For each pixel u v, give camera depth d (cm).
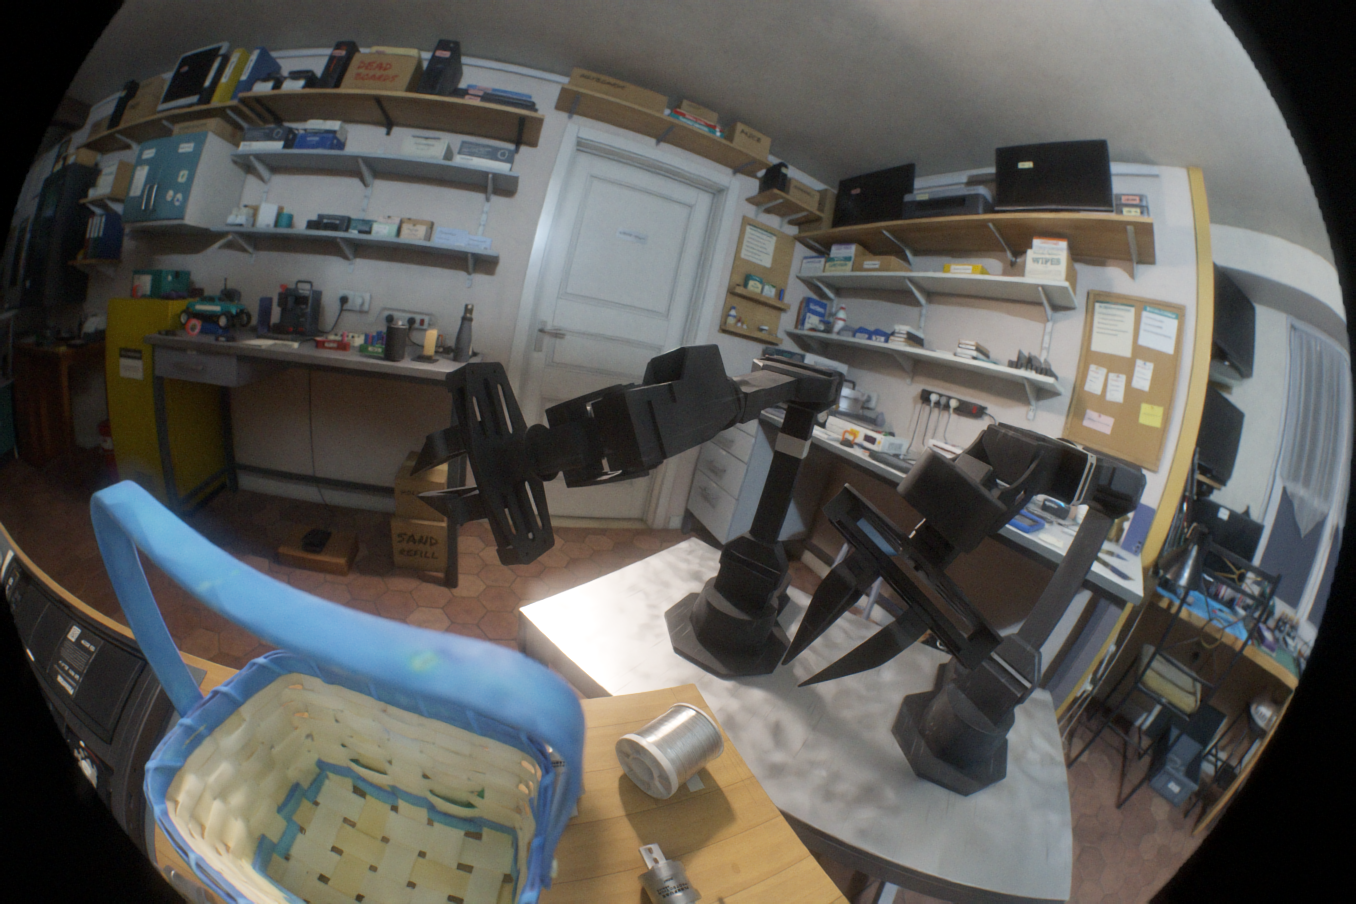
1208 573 38.5
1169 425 61.3
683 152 180.8
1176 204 48.2
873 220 170.1
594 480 24.3
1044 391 110.7
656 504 230.5
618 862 14.3
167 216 59.3
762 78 127.6
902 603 157.8
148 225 55.6
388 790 13.2
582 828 16.4
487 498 24.6
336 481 150.3
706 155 182.2
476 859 11.8
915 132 128.2
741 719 41.4
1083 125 65.6
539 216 164.2
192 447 95.2
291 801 8.5
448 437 26.4
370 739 13.7
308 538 109.7
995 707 30.8
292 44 77.0
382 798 12.7
